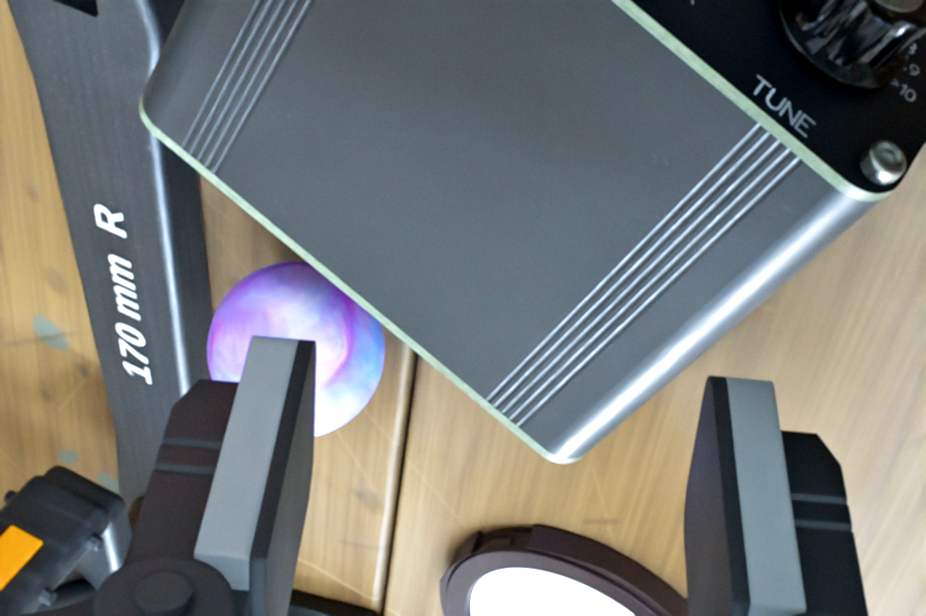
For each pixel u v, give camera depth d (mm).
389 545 438
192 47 280
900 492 326
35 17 347
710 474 184
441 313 291
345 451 416
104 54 343
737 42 233
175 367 405
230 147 292
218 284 398
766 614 163
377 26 256
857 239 292
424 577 434
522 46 243
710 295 256
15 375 477
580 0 233
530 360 287
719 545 174
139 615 154
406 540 427
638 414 351
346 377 352
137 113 350
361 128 272
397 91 262
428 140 266
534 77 246
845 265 297
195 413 185
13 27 376
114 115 354
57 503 404
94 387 459
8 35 379
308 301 351
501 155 260
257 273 360
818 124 232
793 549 168
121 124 355
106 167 367
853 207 233
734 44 233
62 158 374
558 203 260
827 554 174
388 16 253
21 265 438
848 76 234
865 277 297
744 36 234
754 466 178
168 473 177
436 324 294
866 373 311
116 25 335
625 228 256
